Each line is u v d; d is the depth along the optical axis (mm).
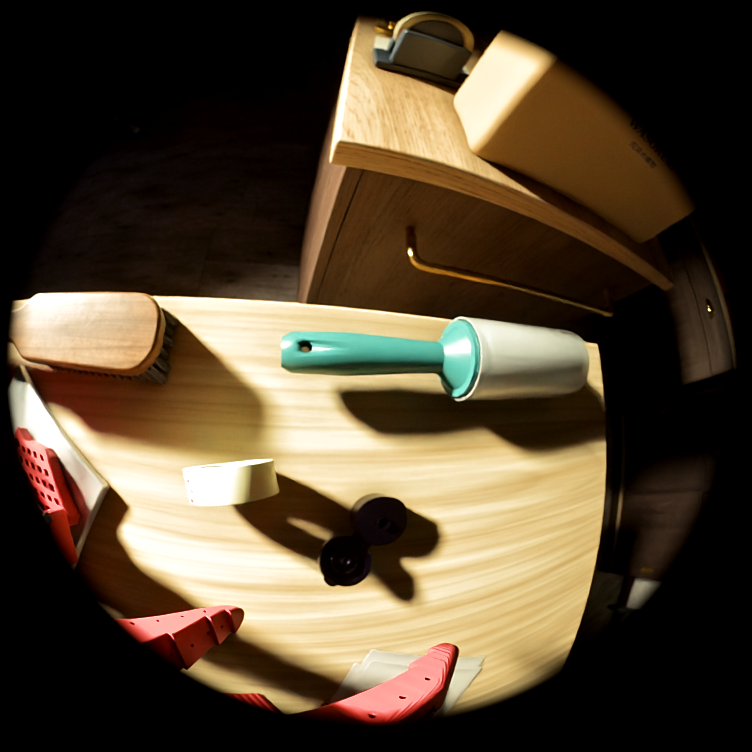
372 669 179
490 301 561
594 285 461
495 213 324
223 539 184
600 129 182
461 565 223
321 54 1615
